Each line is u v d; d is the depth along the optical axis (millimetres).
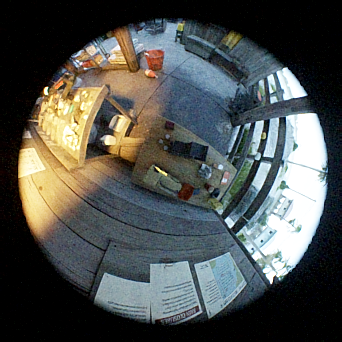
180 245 318
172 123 488
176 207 703
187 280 111
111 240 174
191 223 555
